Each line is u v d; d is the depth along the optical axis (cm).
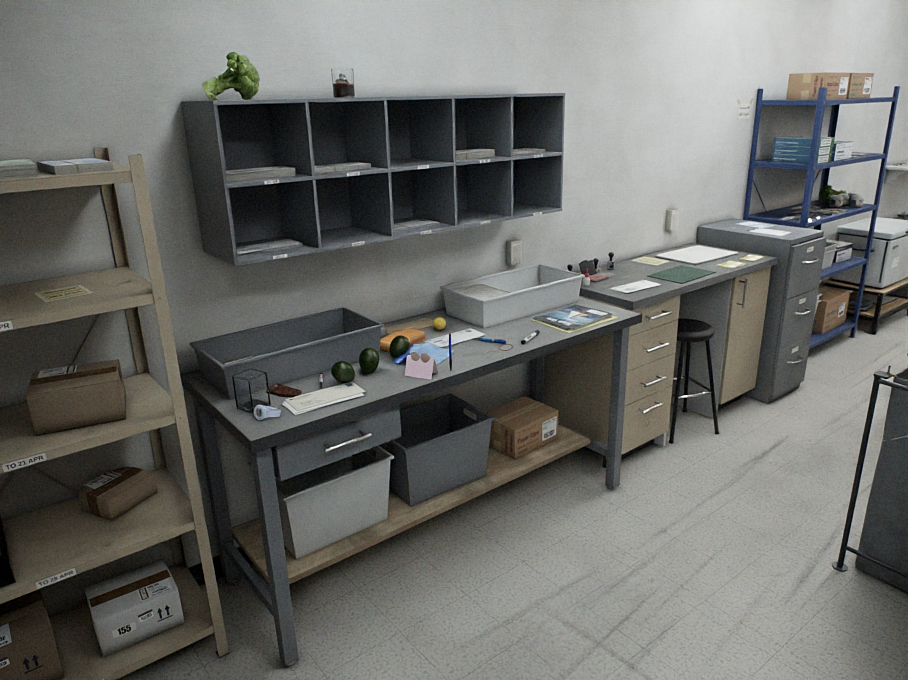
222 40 226.6
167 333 197.7
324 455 219.4
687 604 256.8
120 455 239.8
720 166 428.0
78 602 243.4
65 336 219.3
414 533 302.0
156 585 229.5
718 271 360.9
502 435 319.4
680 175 404.2
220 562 275.1
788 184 487.5
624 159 369.0
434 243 302.9
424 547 292.5
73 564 198.8
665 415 360.2
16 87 195.1
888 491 257.5
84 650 222.6
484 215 291.0
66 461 229.0
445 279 312.0
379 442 232.3
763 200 471.2
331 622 251.7
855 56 502.6
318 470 281.4
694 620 249.0
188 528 217.5
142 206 185.0
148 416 204.3
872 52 517.9
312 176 226.4
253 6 230.1
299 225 242.6
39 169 188.2
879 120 555.0
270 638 244.8
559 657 234.0
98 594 225.9
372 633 246.2
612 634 243.4
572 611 254.6
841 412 405.4
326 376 241.2
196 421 254.3
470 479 299.3
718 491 328.6
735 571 273.9
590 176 355.5
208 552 223.7
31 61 195.8
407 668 230.8
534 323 291.9
